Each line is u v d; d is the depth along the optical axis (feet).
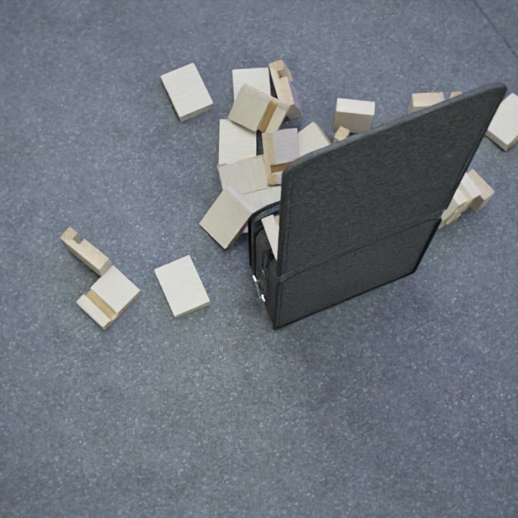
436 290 4.540
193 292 4.469
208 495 4.303
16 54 4.825
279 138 4.514
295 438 4.368
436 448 4.360
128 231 4.601
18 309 4.505
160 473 4.326
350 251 3.757
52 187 4.652
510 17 4.894
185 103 4.698
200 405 4.402
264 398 4.412
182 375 4.435
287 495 4.306
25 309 4.505
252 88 4.578
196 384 4.425
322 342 4.477
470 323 4.502
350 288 4.299
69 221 4.611
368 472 4.332
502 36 4.867
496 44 4.855
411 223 3.739
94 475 4.321
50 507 4.284
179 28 4.863
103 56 4.823
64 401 4.401
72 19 4.874
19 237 4.590
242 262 4.567
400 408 4.404
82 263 4.561
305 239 3.378
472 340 4.483
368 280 4.299
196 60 4.820
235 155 4.634
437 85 4.796
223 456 4.346
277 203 3.924
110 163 4.684
